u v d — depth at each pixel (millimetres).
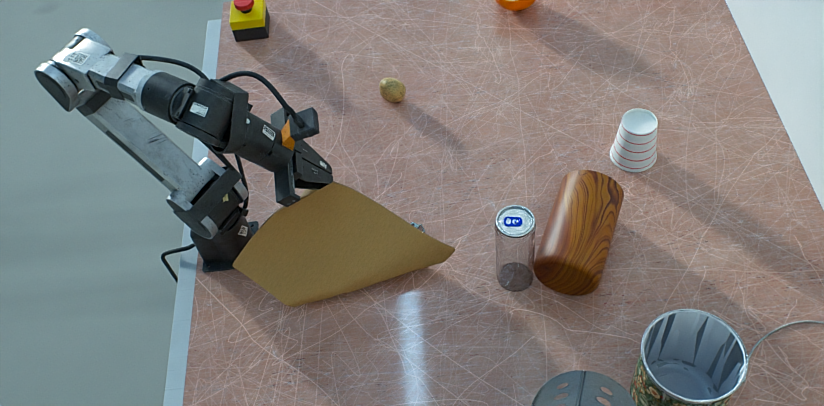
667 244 1267
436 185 1382
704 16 1558
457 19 1625
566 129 1426
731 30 1529
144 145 1187
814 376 1118
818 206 1280
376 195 1383
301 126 1041
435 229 1329
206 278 1318
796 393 1107
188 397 1196
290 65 1596
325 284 1240
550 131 1427
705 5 1576
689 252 1254
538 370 1165
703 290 1214
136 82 1038
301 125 1040
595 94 1468
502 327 1211
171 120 1018
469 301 1243
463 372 1175
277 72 1588
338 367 1200
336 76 1564
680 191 1324
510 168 1388
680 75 1474
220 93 988
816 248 1236
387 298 1261
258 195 1409
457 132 1448
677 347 1115
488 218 1331
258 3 1635
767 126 1385
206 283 1312
